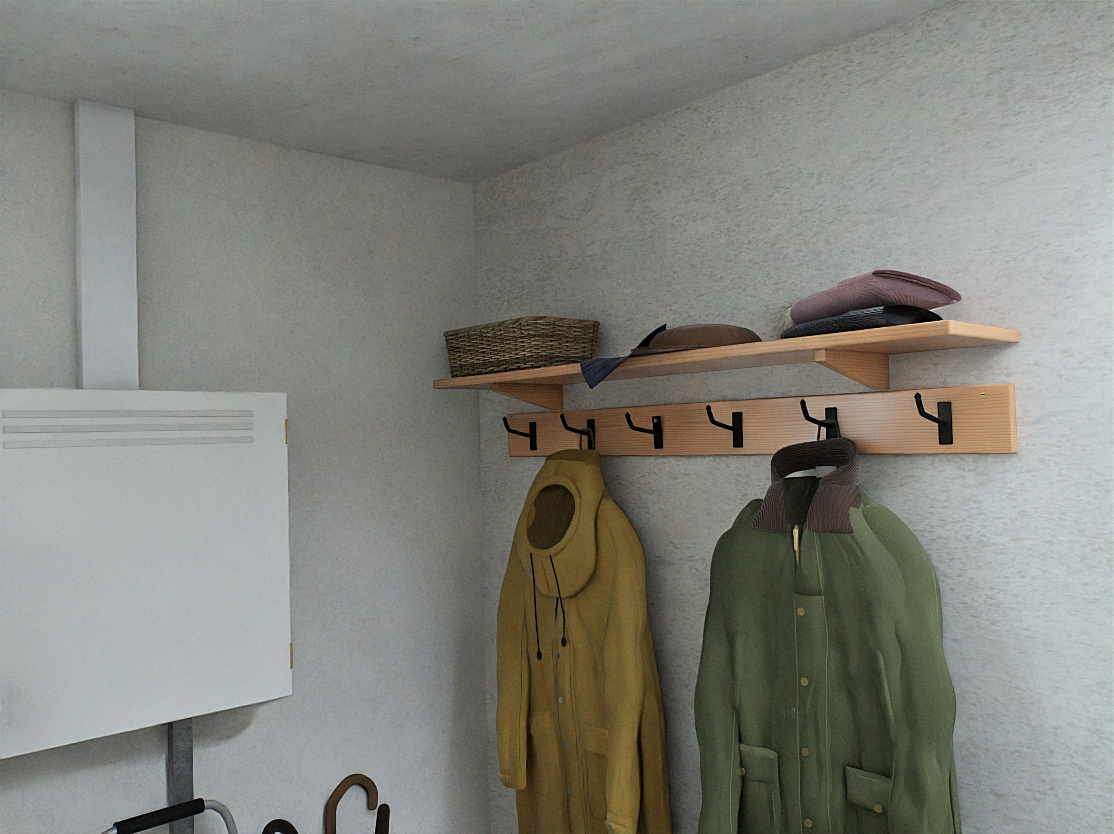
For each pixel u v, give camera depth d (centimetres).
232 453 173.8
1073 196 131.1
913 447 147.1
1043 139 134.1
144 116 183.8
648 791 180.0
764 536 152.5
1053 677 133.3
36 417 152.0
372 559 215.0
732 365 166.2
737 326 161.9
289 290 203.8
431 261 229.3
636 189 195.2
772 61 165.2
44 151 172.2
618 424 196.8
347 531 211.0
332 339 210.3
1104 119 128.1
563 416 197.0
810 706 148.2
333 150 208.3
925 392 145.6
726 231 177.4
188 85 168.7
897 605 139.1
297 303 204.9
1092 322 129.3
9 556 148.7
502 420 229.9
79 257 173.0
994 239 139.4
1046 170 133.8
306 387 205.6
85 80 165.1
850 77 157.4
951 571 144.5
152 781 180.7
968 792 142.6
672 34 152.9
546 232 217.1
